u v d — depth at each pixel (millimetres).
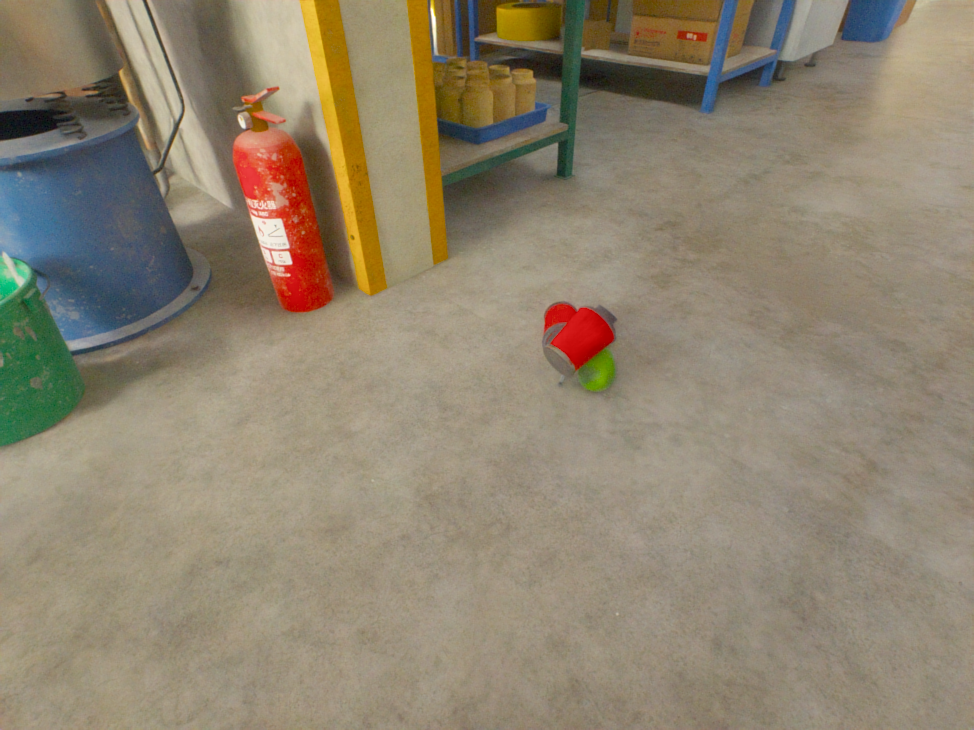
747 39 2776
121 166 1102
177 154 1855
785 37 2661
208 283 1350
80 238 1068
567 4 1536
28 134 1262
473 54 3186
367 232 1195
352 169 1099
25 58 894
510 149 1581
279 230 1110
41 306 901
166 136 1847
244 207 1629
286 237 1122
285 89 1122
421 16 1060
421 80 1123
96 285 1124
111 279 1138
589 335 951
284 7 986
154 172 1412
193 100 1516
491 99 1558
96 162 1051
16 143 991
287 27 1009
